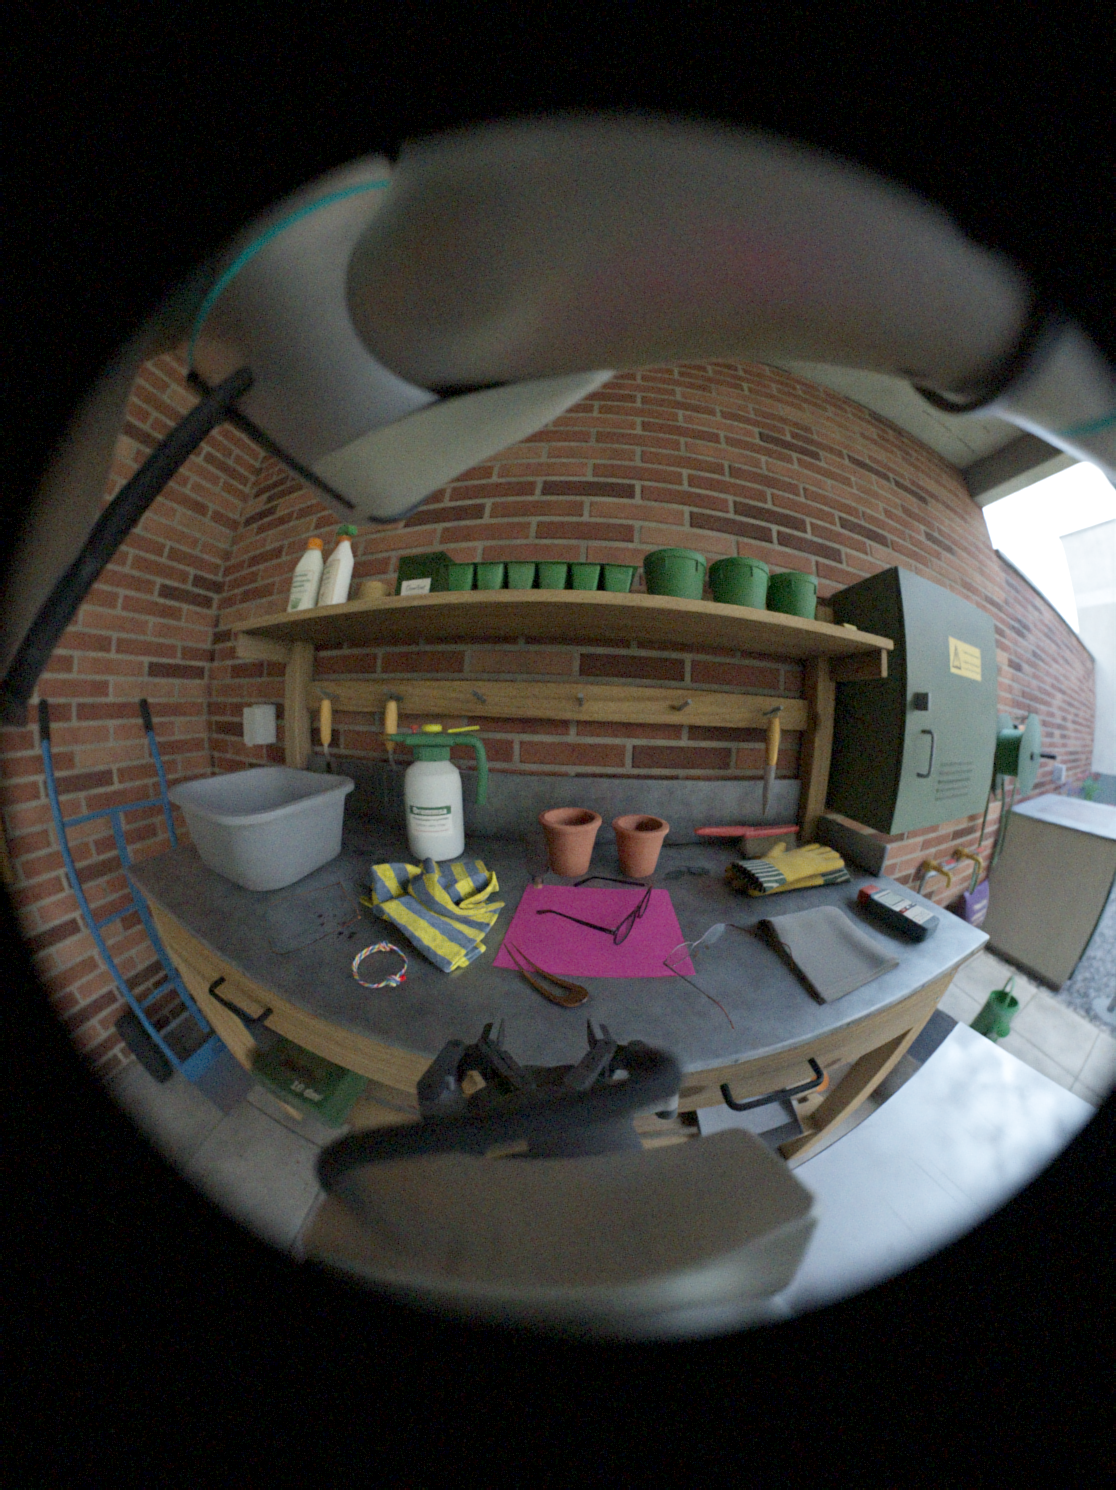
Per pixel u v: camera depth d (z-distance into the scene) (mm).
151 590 327
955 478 744
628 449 686
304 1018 175
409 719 701
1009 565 784
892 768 527
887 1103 84
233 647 646
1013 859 741
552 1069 114
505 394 52
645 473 693
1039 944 431
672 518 705
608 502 695
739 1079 202
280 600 653
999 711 812
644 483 699
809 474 714
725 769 747
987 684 513
